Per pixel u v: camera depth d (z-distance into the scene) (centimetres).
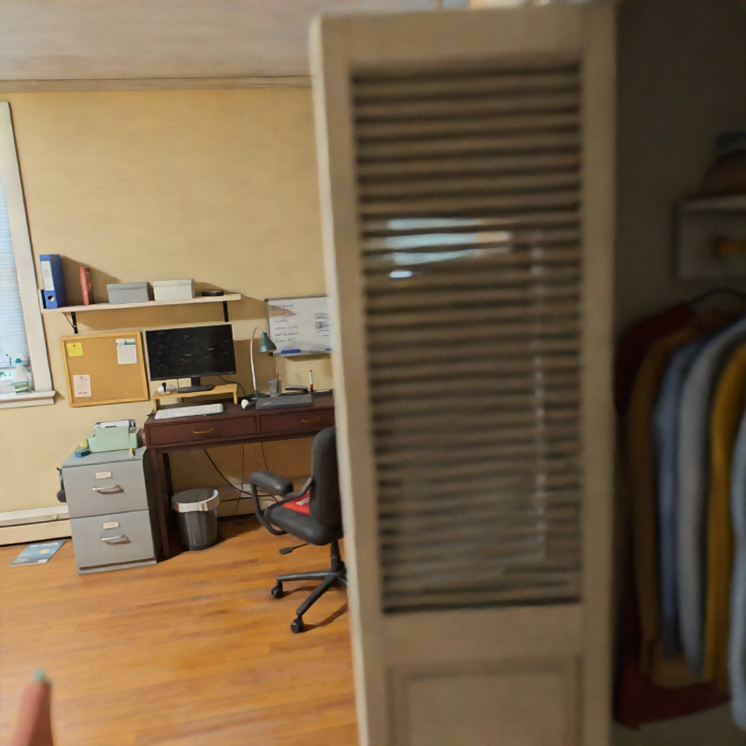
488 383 106.3
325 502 272.8
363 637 114.3
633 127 135.2
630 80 133.4
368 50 96.7
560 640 114.9
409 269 103.8
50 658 283.5
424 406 106.8
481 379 118.6
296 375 418.7
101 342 392.3
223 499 418.0
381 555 111.6
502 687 117.0
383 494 110.2
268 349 375.8
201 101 380.7
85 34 292.5
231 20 285.8
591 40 96.8
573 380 106.3
